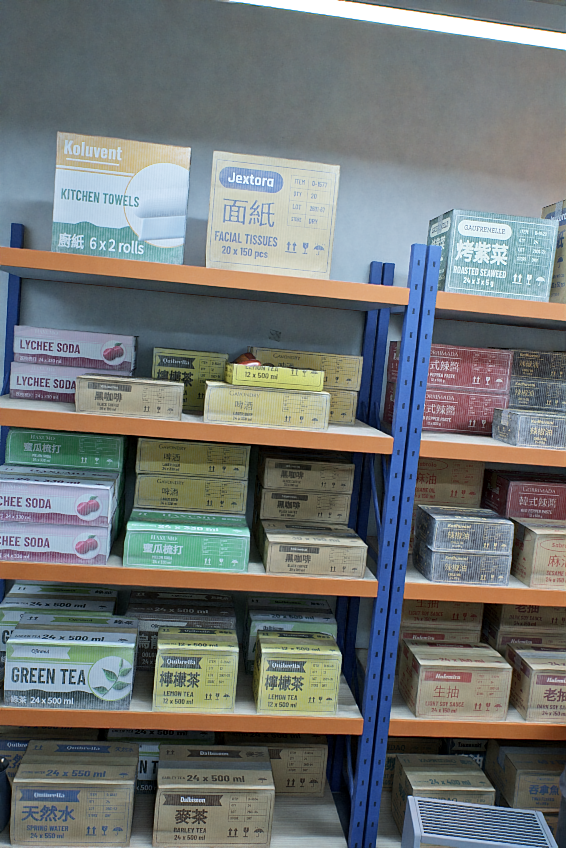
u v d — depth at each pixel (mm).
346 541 2514
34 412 2285
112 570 2368
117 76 2775
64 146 2255
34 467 2584
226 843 2537
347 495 2746
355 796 2554
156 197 2302
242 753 2736
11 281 2767
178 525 2472
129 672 2428
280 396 2381
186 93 2809
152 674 2714
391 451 2426
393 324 2999
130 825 2489
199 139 2833
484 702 2582
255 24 2809
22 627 2494
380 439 2418
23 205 2789
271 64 2832
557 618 2948
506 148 2969
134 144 2278
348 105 2881
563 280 2510
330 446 2402
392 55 2878
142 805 2724
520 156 2979
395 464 2433
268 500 2714
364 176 2919
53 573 2348
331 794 2896
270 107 2849
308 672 2496
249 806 2531
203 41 2795
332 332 2975
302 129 2872
